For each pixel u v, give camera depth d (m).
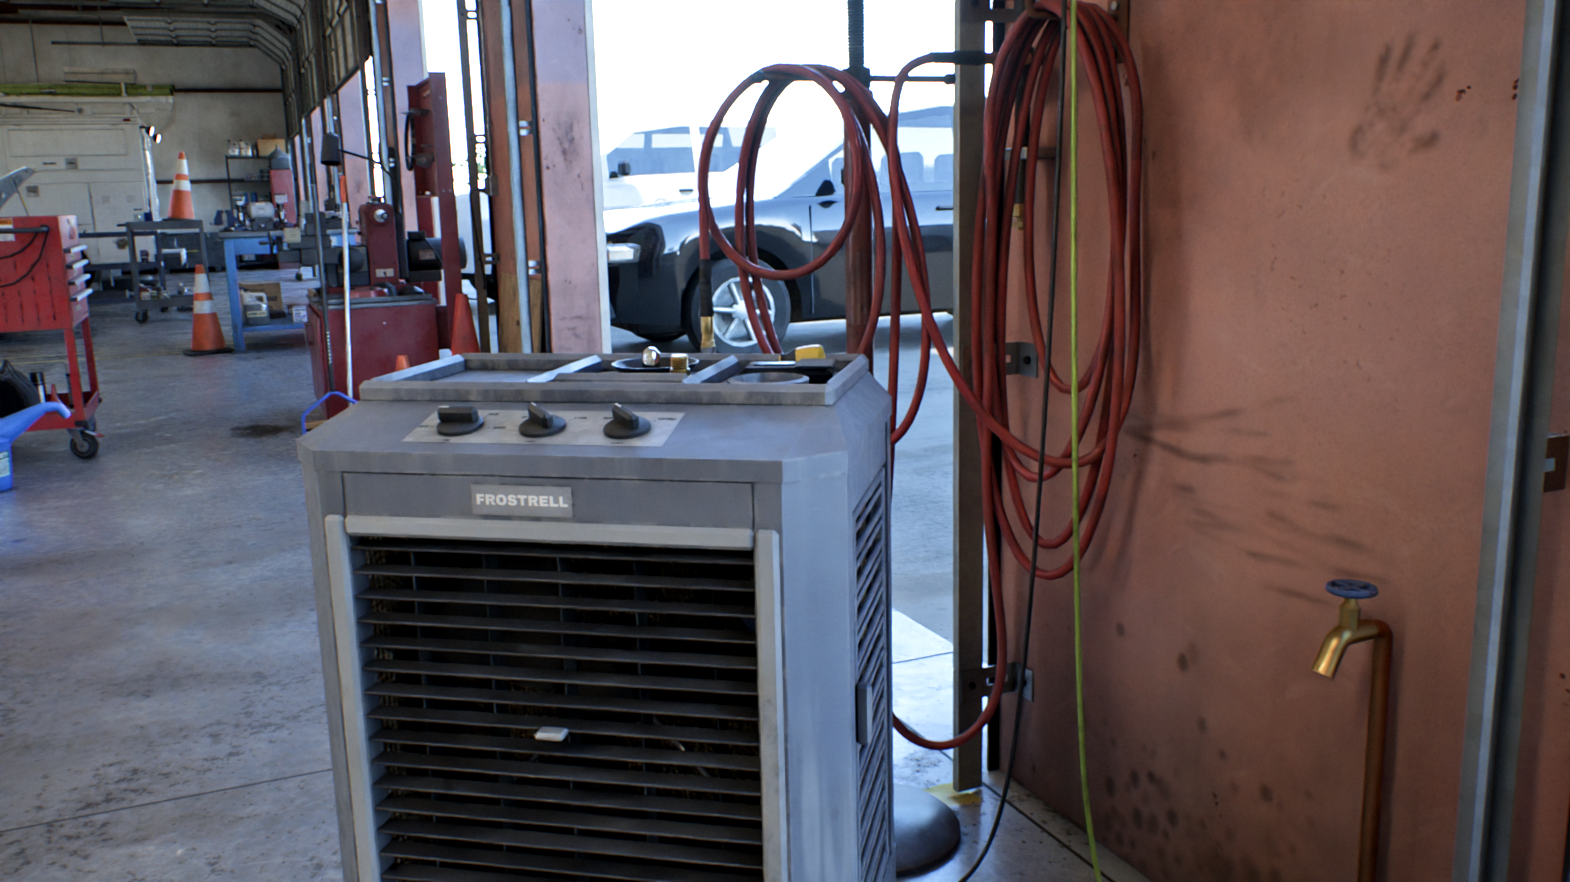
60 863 2.281
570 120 5.652
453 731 1.553
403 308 6.432
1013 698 2.468
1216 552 1.903
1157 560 2.030
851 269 2.106
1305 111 1.665
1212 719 1.948
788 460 1.231
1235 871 1.935
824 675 1.298
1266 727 1.843
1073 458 1.933
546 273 5.745
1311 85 1.652
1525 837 1.474
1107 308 1.938
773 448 1.255
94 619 3.634
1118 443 2.092
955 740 2.209
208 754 2.718
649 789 1.383
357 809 1.413
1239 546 1.857
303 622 3.558
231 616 3.627
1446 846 1.576
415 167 7.186
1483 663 1.357
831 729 1.314
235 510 4.887
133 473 5.621
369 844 1.419
